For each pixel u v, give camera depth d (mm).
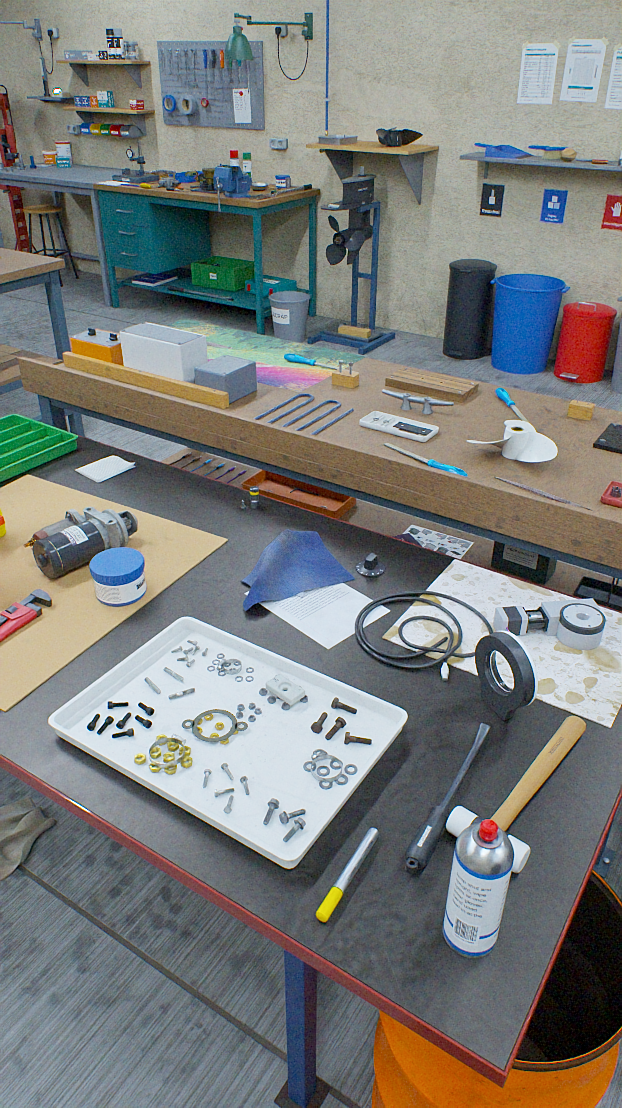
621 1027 1072
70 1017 1650
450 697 1318
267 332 5710
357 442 1940
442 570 1642
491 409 2126
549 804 1131
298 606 1531
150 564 1647
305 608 1526
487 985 910
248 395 2202
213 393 2110
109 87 6202
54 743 1224
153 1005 1672
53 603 1529
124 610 1511
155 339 2174
